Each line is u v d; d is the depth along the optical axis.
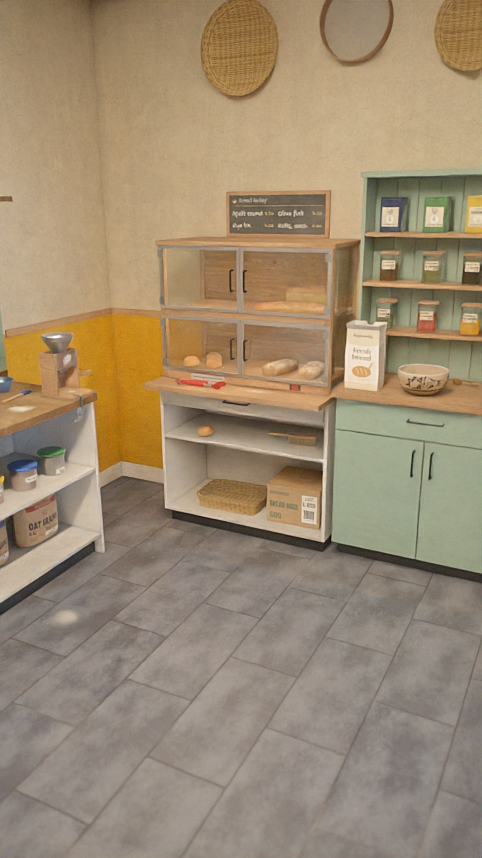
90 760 2.327
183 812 2.126
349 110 3.418
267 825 2.080
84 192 4.041
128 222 4.170
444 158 3.285
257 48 3.530
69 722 2.497
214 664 2.799
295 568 3.524
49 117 3.719
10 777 2.263
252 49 3.543
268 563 3.575
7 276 3.602
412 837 2.039
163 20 3.719
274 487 3.749
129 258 4.239
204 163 3.842
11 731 2.458
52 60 3.685
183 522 4.042
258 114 3.628
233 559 3.618
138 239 4.172
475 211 3.139
